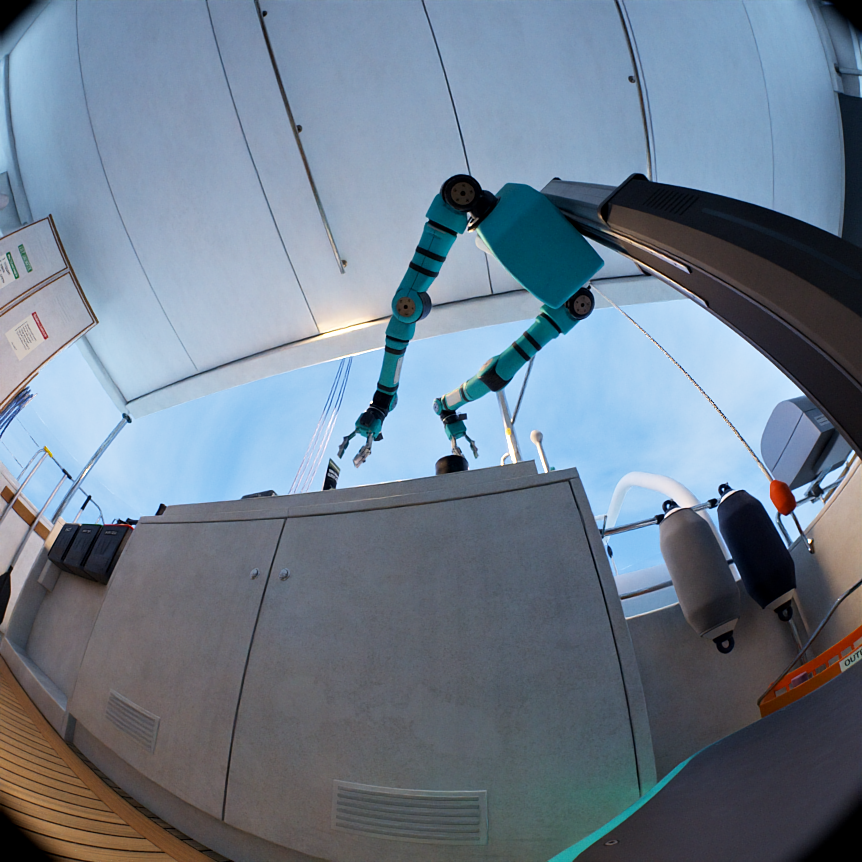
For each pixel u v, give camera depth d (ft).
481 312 5.770
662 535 2.912
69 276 4.086
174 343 6.156
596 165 4.104
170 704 1.295
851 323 0.338
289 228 4.874
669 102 3.093
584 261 2.245
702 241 0.824
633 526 3.458
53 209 3.539
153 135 3.326
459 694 1.289
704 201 0.833
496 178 4.407
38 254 3.172
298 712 1.300
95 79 1.980
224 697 1.365
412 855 0.658
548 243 2.179
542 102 3.526
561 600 1.533
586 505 1.919
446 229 2.522
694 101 2.933
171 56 2.353
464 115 3.763
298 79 3.230
